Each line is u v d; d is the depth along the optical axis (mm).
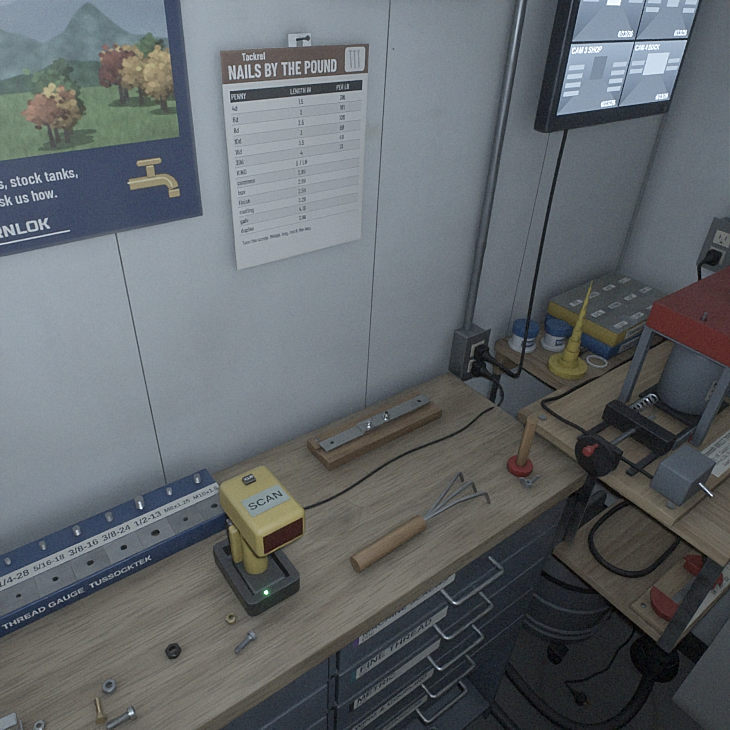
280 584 787
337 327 1028
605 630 1825
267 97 739
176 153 704
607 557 1180
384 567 859
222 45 686
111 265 735
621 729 1584
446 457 1053
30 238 652
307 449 1055
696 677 1557
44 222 652
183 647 746
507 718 1566
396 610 837
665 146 1358
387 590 828
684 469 922
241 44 698
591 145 1212
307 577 839
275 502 691
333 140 827
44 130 609
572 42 941
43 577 780
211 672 722
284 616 788
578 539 1215
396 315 1105
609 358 1304
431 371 1261
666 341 1346
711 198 1312
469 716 1520
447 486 950
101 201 679
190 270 805
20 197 626
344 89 798
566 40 933
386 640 909
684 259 1405
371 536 904
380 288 1044
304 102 772
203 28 664
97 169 659
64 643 742
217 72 698
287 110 764
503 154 1066
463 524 930
